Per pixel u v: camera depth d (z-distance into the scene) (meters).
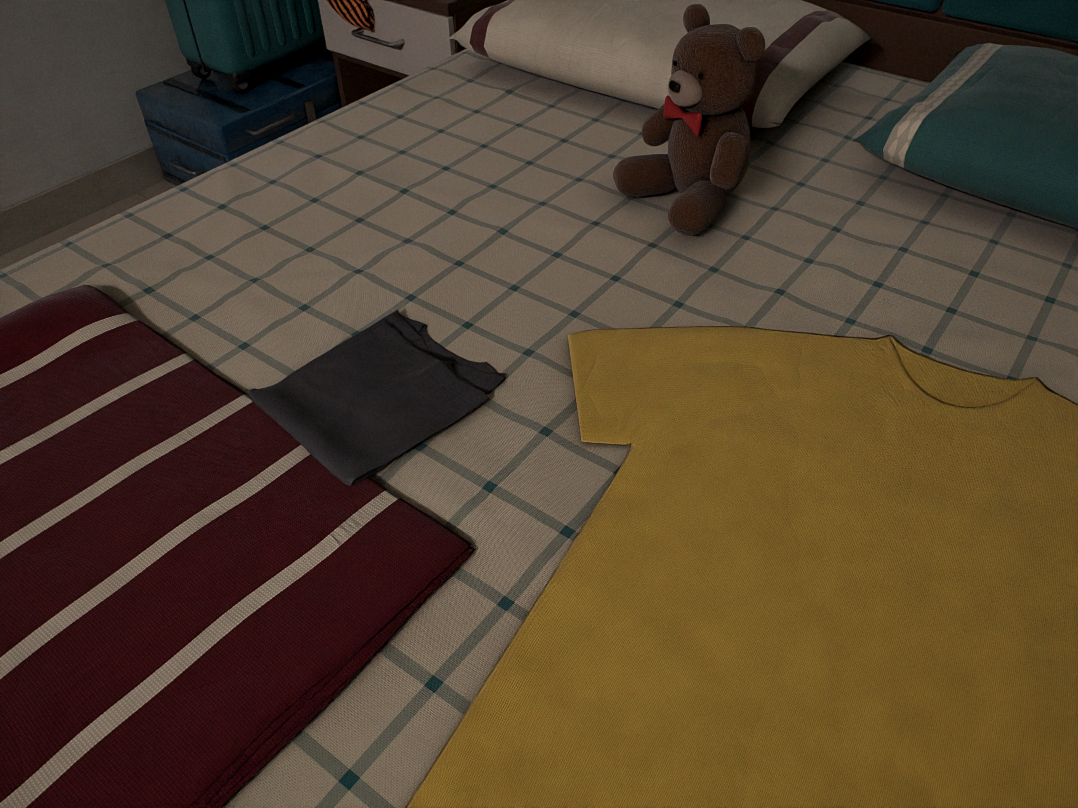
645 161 1.124
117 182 2.080
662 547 0.720
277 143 1.293
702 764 0.584
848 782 0.575
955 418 0.835
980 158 1.078
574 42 1.332
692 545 0.722
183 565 0.706
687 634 0.659
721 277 1.029
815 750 0.591
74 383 0.875
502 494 0.771
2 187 1.876
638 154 1.264
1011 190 1.073
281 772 0.589
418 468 0.794
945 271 1.035
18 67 1.802
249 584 0.692
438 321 0.968
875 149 1.150
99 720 0.607
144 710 0.612
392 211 1.145
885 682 0.629
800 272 1.034
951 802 0.565
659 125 1.111
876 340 0.928
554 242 1.087
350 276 1.026
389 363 0.897
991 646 0.650
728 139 1.033
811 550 0.718
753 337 0.930
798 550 0.718
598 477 0.788
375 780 0.585
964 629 0.661
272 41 1.976
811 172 1.224
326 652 0.644
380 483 0.785
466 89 1.440
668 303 0.991
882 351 0.911
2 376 0.879
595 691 0.624
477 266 1.048
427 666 0.648
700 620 0.668
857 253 1.062
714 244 1.081
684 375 0.883
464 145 1.287
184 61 2.104
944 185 1.194
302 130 1.323
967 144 1.081
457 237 1.091
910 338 0.939
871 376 0.881
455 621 0.678
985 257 1.058
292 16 1.989
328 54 2.155
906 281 1.021
